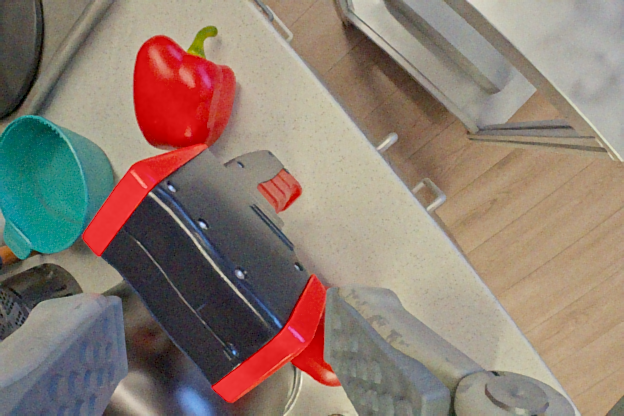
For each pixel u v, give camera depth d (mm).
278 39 278
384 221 299
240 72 289
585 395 1221
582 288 1132
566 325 1171
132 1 289
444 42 838
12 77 310
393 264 306
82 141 292
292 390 351
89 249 360
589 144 405
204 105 243
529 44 354
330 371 265
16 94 315
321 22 1078
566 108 384
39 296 324
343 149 290
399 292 312
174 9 285
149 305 138
